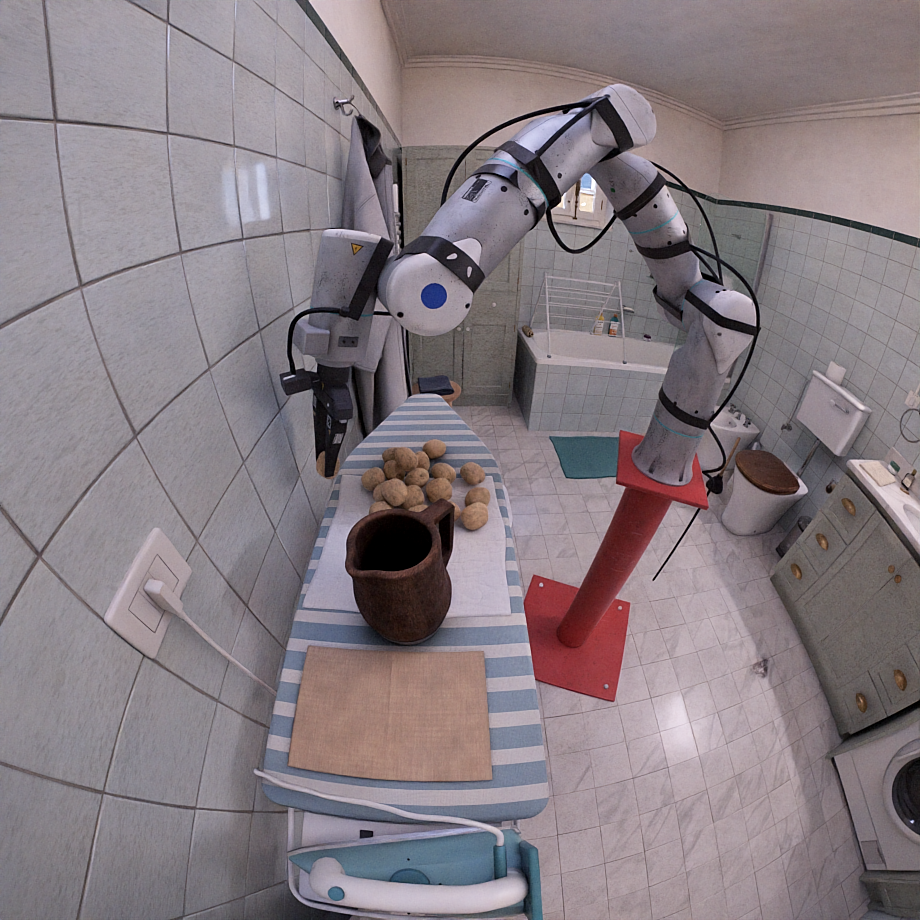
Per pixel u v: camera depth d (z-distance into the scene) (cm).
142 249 20.9
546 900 51.8
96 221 14.1
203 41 12.7
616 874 55.3
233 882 18.8
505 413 269.3
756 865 39.9
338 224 79.5
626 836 66.1
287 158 44.1
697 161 164.0
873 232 64.7
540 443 238.3
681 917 34.9
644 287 242.0
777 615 124.0
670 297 54.1
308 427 72.4
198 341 33.5
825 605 96.4
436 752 33.7
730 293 43.2
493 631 47.4
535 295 251.8
